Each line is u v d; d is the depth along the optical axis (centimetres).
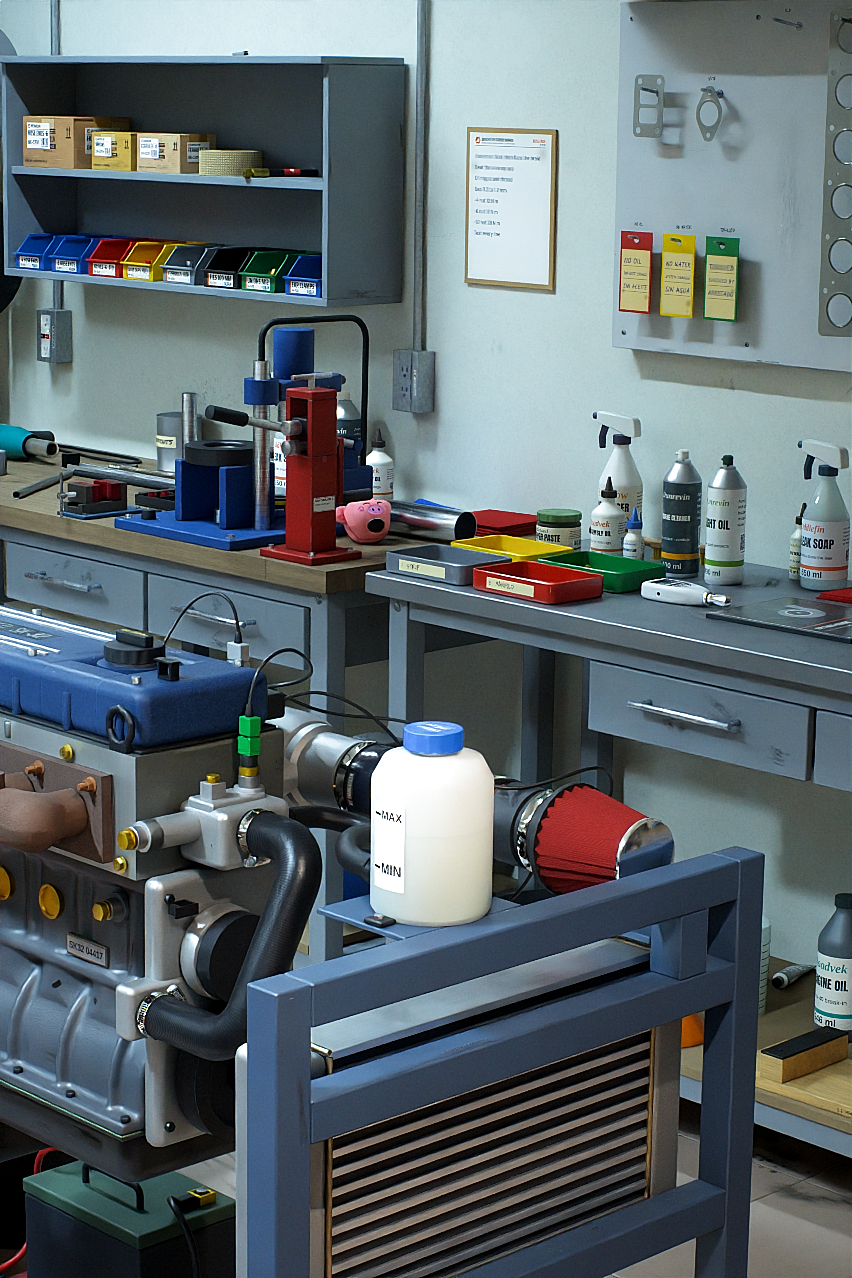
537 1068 256.7
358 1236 243.5
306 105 550.0
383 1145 244.2
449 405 533.6
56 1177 368.8
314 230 553.1
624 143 486.8
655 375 493.6
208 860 273.6
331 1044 239.2
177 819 272.4
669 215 481.3
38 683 284.5
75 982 289.6
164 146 562.2
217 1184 431.5
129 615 514.6
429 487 540.7
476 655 537.1
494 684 534.5
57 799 274.7
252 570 481.3
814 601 442.1
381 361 546.2
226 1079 279.7
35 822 270.5
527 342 516.0
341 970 230.9
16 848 273.0
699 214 476.2
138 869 274.2
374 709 561.2
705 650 412.5
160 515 512.1
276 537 492.6
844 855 476.0
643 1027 258.9
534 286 511.8
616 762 513.1
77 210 610.0
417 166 528.3
